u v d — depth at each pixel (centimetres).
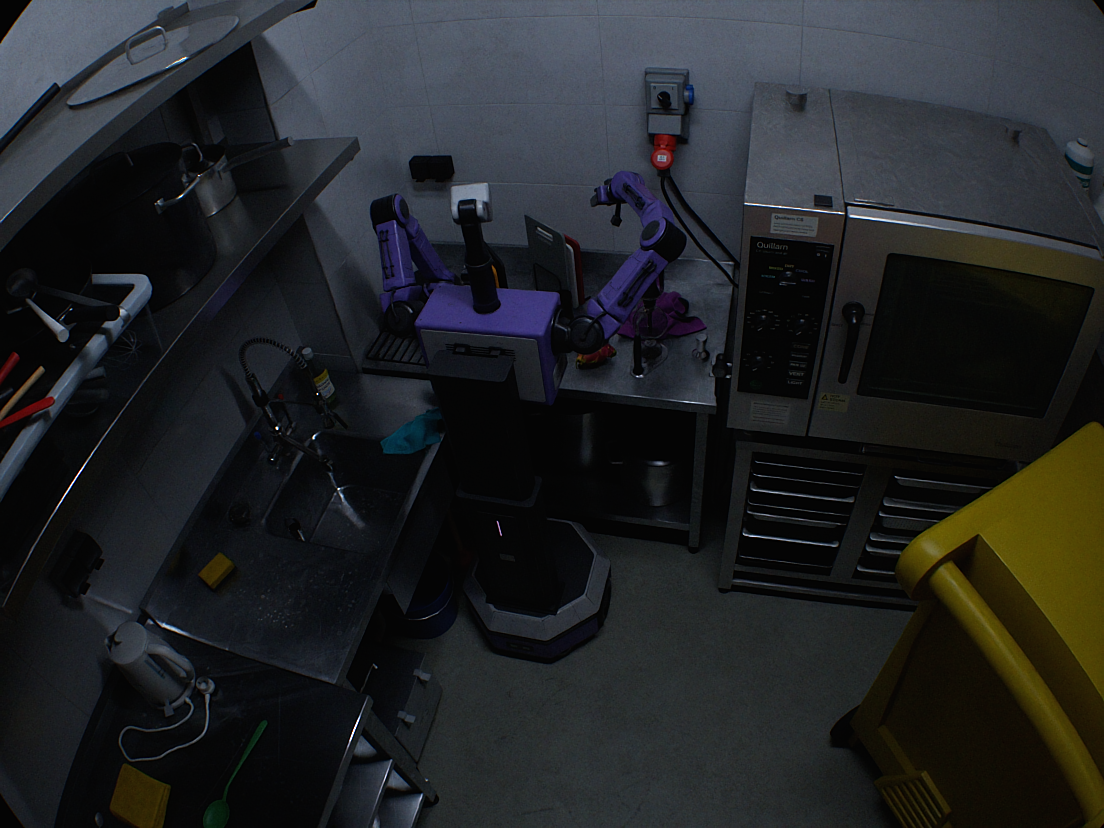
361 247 241.0
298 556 197.6
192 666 170.8
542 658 261.6
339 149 173.6
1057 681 115.0
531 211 262.0
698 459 245.6
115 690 162.6
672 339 244.4
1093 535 124.9
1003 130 176.9
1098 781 91.8
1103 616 112.4
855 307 163.2
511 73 224.2
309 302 231.0
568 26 208.2
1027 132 176.8
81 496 106.0
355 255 237.9
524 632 247.2
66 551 148.8
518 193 257.6
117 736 156.7
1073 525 127.6
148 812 139.1
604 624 268.9
